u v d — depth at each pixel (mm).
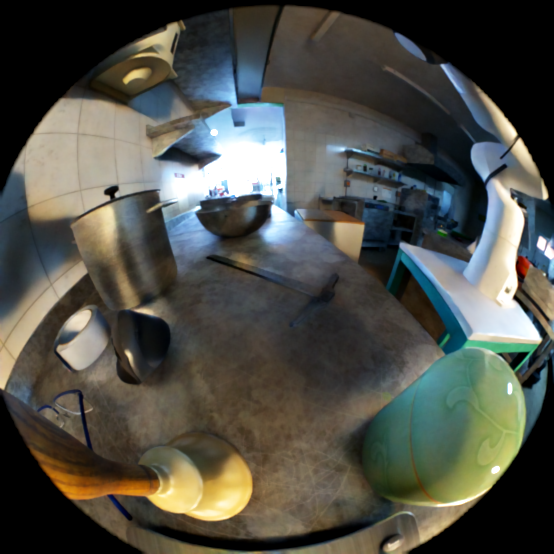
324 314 225
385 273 2156
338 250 424
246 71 769
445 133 1151
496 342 105
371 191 2775
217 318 224
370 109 1633
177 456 53
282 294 266
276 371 158
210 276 324
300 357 171
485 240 166
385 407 98
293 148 2206
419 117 1178
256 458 89
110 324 206
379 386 132
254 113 2555
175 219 860
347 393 132
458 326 158
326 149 2241
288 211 2905
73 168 137
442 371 55
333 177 2580
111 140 231
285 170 2479
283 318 221
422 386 61
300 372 156
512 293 128
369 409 115
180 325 212
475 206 2688
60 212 149
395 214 3064
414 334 179
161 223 260
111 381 125
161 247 266
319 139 2118
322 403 127
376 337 184
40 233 100
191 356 171
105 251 173
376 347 172
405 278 2035
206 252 442
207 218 445
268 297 260
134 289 232
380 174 2373
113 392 115
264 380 150
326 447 94
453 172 1595
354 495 53
